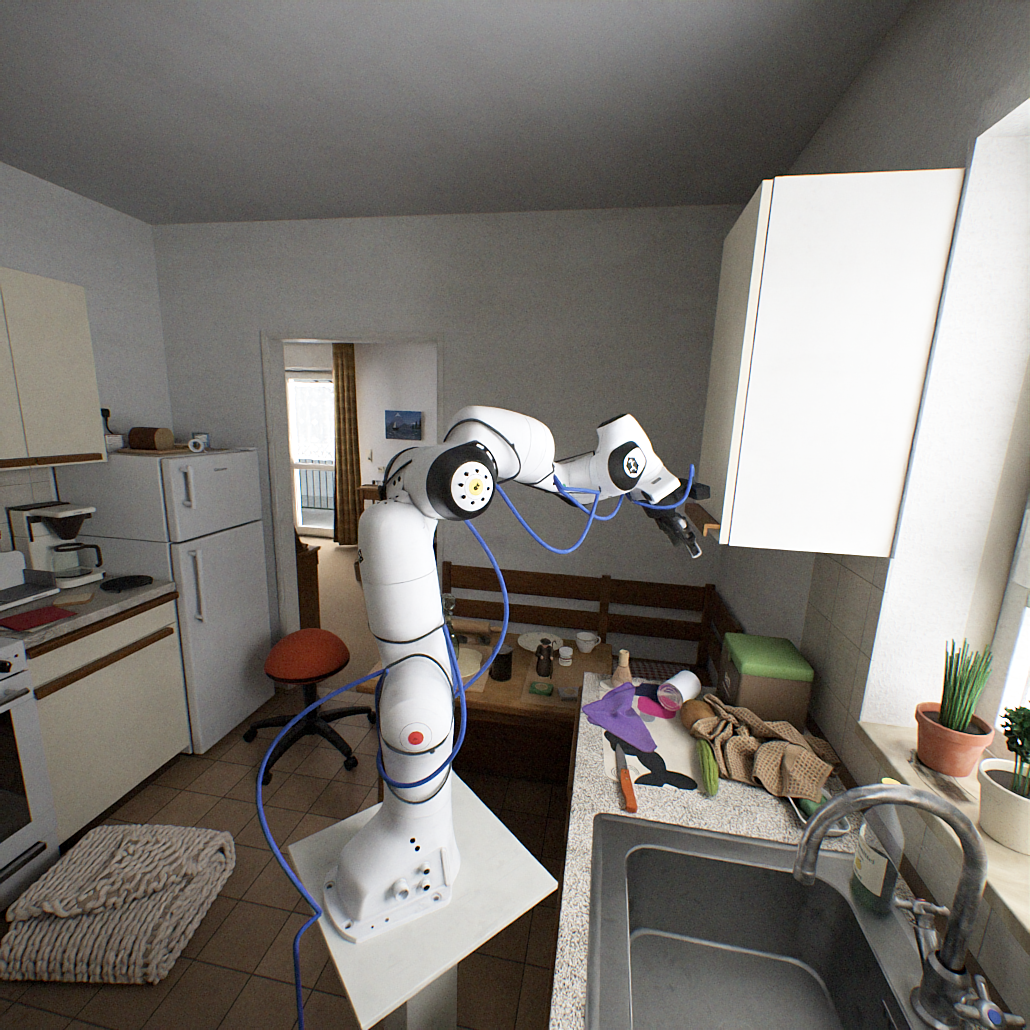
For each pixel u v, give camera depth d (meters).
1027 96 0.752
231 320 2.664
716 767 1.097
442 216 2.370
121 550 2.251
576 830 0.957
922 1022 0.665
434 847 0.798
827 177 0.914
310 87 1.459
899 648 1.040
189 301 2.686
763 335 0.983
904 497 0.989
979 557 0.980
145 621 2.106
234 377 2.725
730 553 2.278
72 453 2.012
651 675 2.339
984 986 0.602
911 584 1.012
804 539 1.043
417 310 2.477
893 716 1.069
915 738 1.027
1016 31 0.783
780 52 1.258
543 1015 1.444
